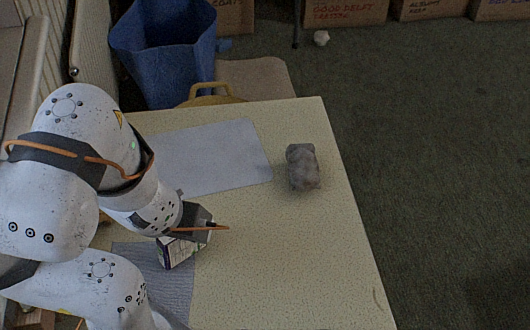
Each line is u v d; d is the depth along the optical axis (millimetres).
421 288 1804
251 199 1070
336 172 1118
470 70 2522
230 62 2403
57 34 1374
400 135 2246
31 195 449
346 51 2591
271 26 2707
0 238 455
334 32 2685
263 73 2364
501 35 2701
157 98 2033
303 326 906
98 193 558
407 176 2108
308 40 2640
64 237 453
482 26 2746
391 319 916
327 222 1039
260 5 2822
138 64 1923
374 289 951
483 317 1741
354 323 911
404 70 2511
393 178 2100
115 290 625
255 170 1115
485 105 2372
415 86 2441
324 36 2560
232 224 1032
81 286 624
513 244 1919
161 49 1916
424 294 1790
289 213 1051
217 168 1117
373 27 2718
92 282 624
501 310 1758
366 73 2491
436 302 1772
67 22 1509
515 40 2678
